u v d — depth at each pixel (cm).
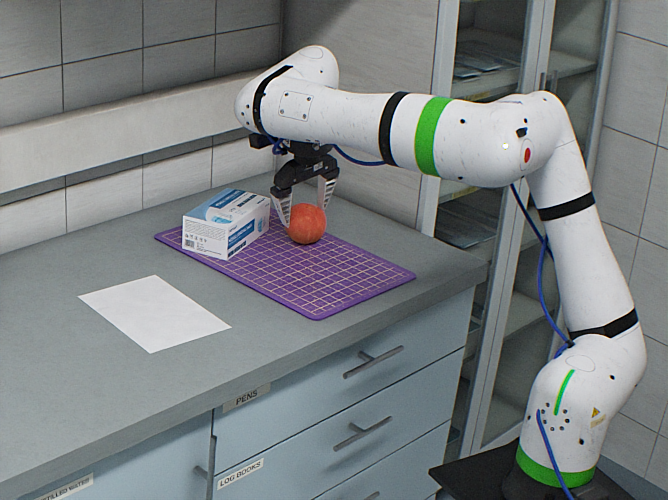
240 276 197.9
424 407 214.4
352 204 227.3
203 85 217.4
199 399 165.6
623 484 276.4
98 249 210.3
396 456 215.8
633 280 254.4
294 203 228.1
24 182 199.9
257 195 212.9
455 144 149.2
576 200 157.8
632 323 159.9
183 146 225.8
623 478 275.8
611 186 251.0
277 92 173.4
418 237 212.4
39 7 190.1
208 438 174.9
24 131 194.9
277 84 174.3
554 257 164.8
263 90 175.3
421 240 211.1
